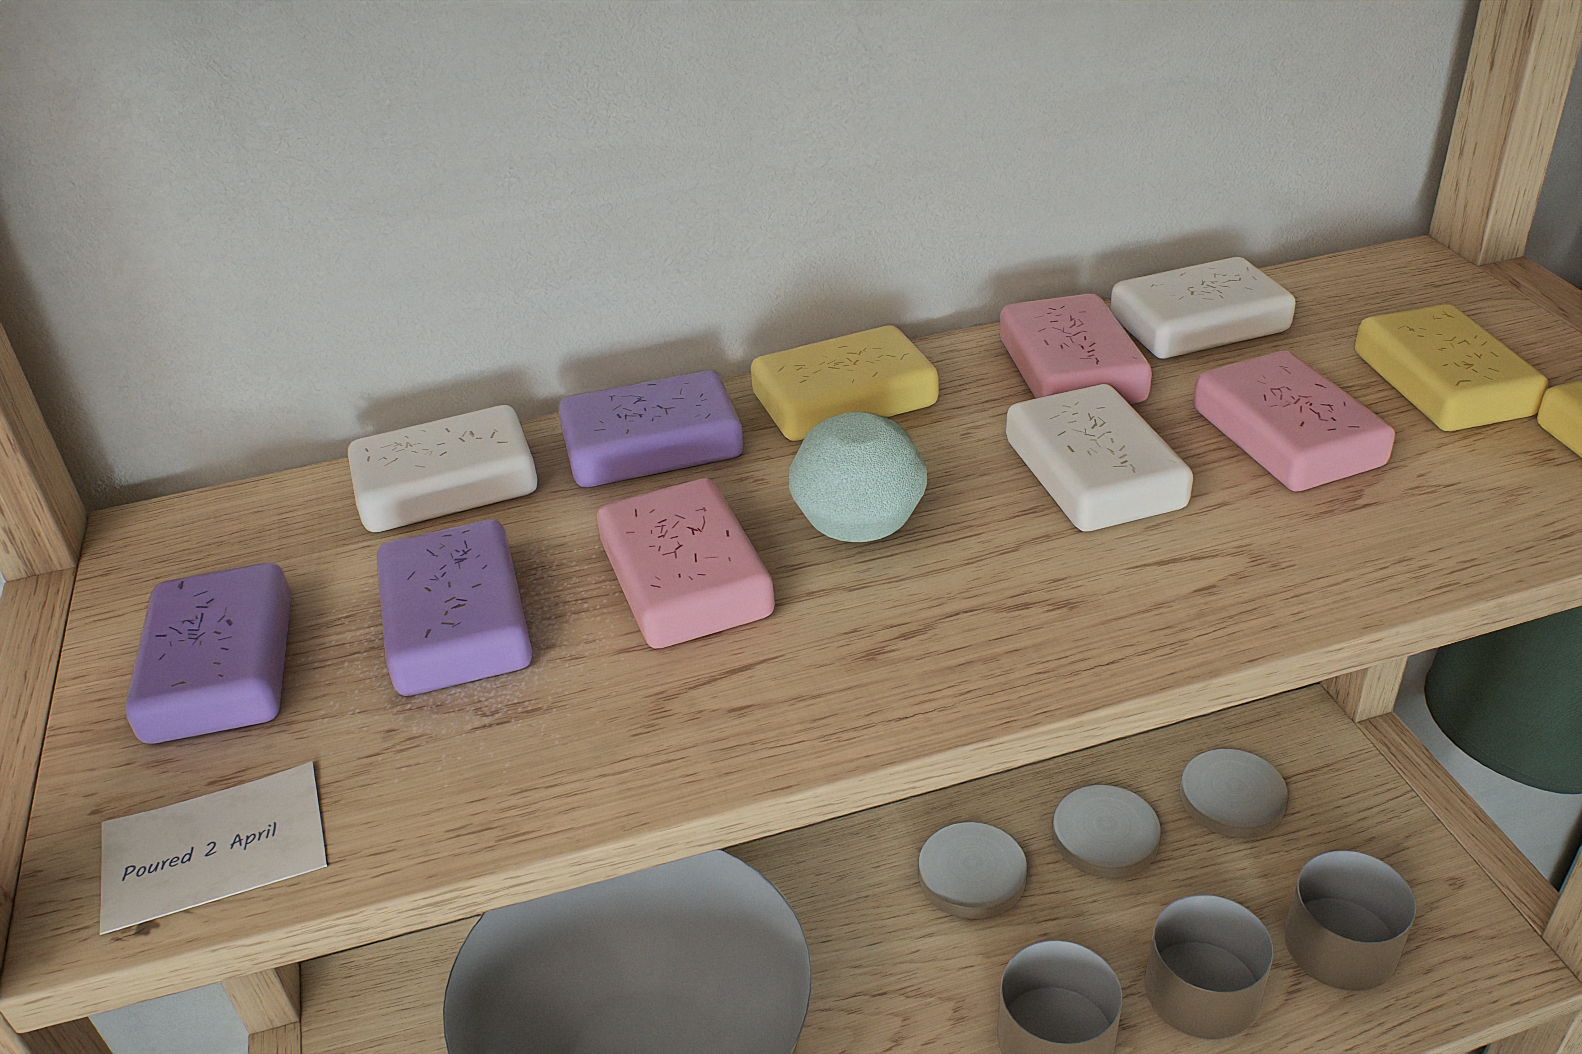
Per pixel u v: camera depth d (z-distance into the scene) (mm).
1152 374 672
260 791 486
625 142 631
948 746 484
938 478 614
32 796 493
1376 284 731
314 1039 809
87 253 589
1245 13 684
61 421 629
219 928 440
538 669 530
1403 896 797
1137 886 861
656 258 670
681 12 604
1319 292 728
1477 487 584
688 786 477
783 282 698
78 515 622
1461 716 999
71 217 578
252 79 568
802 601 552
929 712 498
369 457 617
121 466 651
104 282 598
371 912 444
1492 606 526
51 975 428
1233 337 684
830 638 534
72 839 474
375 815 475
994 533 580
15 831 478
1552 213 823
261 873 456
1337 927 825
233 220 600
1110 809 897
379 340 652
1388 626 518
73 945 437
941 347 706
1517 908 828
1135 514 573
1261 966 786
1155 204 736
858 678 515
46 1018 430
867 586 557
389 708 518
